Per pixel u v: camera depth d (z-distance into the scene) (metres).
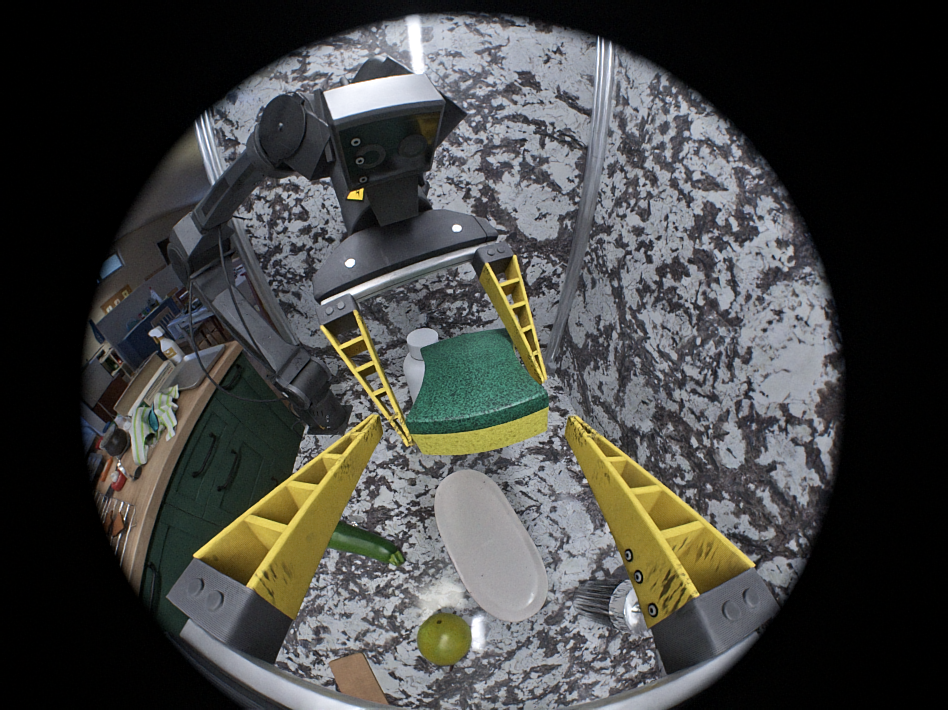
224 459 0.651
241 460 0.744
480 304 0.439
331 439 0.451
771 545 0.087
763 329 0.107
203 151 0.129
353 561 0.305
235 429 0.731
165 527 0.344
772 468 0.102
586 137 0.218
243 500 0.709
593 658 0.197
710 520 0.162
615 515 0.056
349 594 0.271
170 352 0.633
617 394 0.332
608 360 0.345
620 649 0.197
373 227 0.120
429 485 0.389
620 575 0.271
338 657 0.206
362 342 0.119
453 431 0.109
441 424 0.107
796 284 0.069
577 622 0.237
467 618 0.255
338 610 0.254
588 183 0.262
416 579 0.292
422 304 0.426
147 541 0.259
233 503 0.654
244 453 0.767
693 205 0.138
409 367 0.310
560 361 0.520
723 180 0.095
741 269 0.114
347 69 0.125
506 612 0.250
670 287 0.202
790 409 0.089
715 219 0.121
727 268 0.128
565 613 0.248
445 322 0.462
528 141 0.230
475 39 0.112
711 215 0.124
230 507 0.634
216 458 0.613
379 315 0.431
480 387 0.117
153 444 0.420
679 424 0.216
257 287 0.321
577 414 0.466
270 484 0.884
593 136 0.211
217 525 0.558
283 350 0.339
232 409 0.724
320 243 0.310
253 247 0.282
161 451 0.407
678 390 0.215
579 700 0.157
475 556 0.308
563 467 0.399
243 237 0.259
